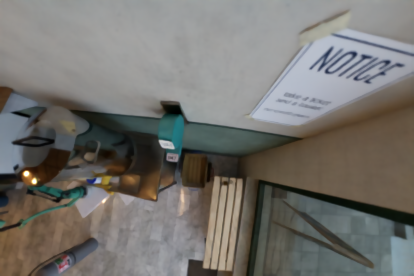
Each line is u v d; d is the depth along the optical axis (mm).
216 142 885
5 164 715
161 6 122
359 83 172
